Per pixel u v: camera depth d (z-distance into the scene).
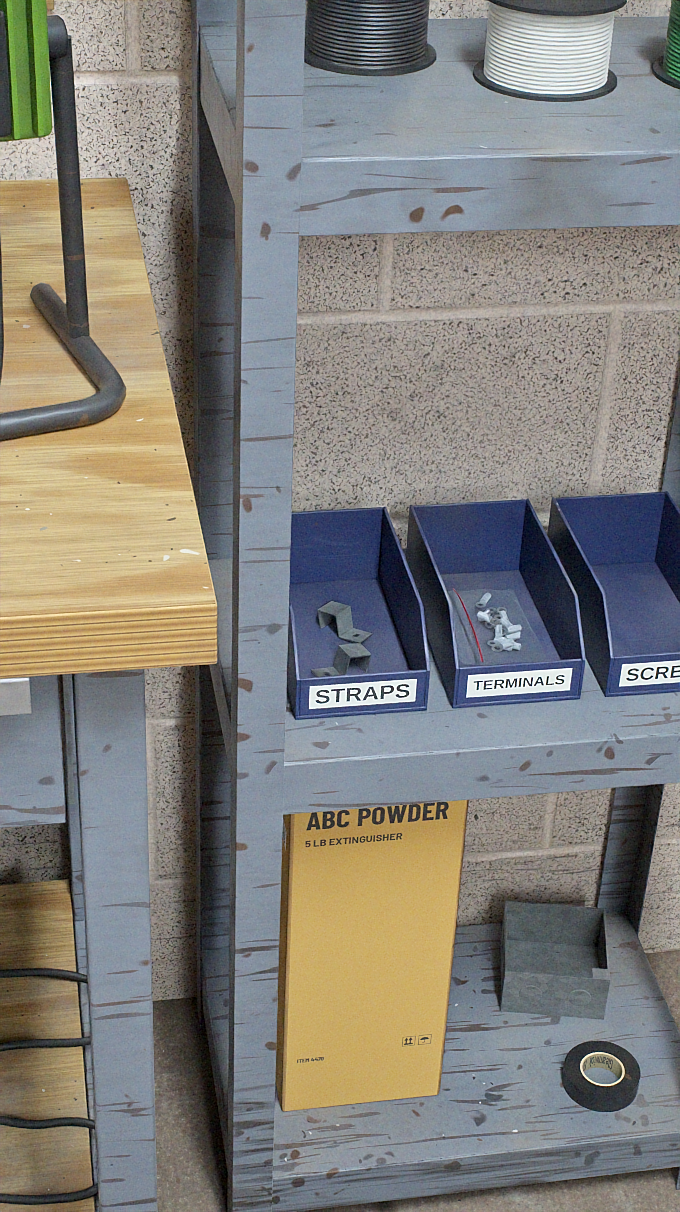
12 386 1.122
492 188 1.160
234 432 1.254
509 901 1.881
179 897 1.855
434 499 1.646
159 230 1.463
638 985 1.864
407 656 1.498
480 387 1.591
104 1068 1.152
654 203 1.184
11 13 1.001
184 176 1.442
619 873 1.925
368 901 1.578
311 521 1.556
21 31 1.021
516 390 1.599
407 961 1.626
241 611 1.301
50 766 1.015
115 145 1.419
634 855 1.914
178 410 1.553
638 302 1.575
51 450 1.058
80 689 0.990
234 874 1.445
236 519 1.275
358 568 1.590
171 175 1.440
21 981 1.642
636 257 1.548
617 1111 1.725
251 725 1.358
